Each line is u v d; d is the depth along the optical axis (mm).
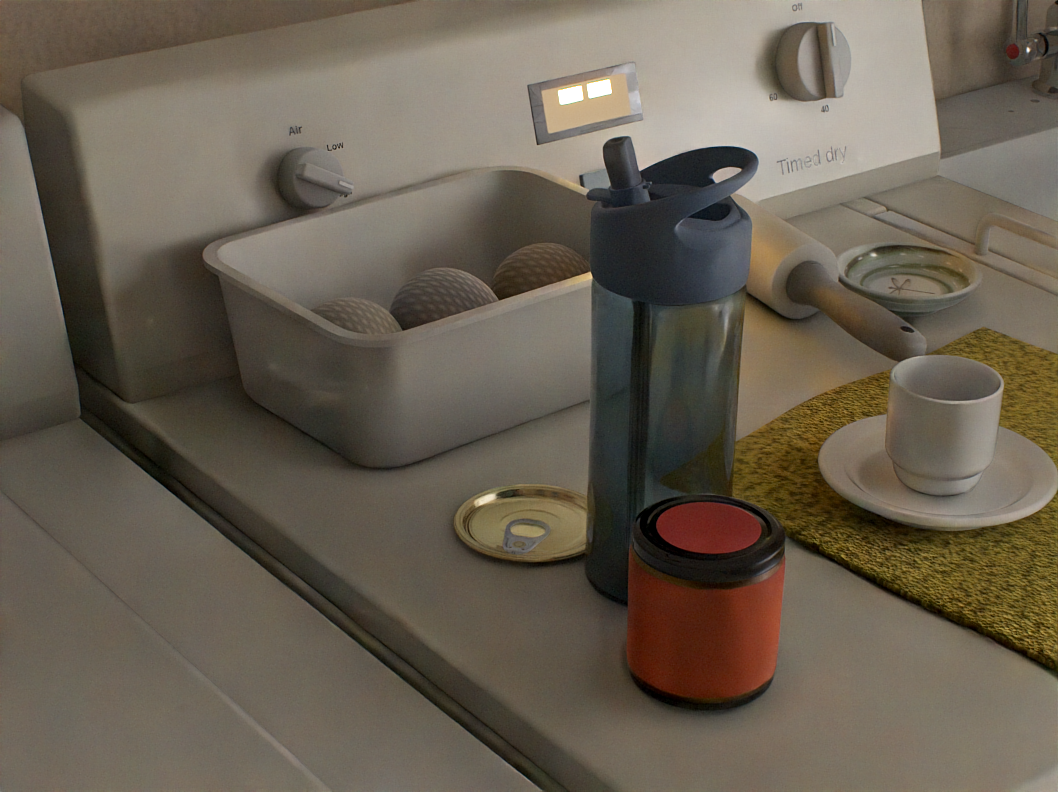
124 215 1281
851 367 1354
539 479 1219
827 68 1545
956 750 990
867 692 1032
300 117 1342
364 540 1156
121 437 1318
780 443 1253
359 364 1185
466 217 1399
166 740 957
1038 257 1518
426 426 1222
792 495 1199
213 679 1037
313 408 1239
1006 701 1026
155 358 1299
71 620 1045
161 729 964
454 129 1406
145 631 1036
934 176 1661
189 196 1303
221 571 1126
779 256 1398
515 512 1183
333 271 1343
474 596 1106
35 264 1252
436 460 1238
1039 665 1054
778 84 1558
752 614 994
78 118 1260
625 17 1476
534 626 1081
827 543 1151
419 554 1144
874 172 1619
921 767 978
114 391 1303
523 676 1041
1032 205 1951
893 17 1616
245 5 1541
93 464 1230
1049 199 1962
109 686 994
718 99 1528
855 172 1607
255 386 1286
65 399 1271
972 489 1192
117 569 1127
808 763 980
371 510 1186
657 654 1007
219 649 1060
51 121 1277
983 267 1501
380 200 1353
